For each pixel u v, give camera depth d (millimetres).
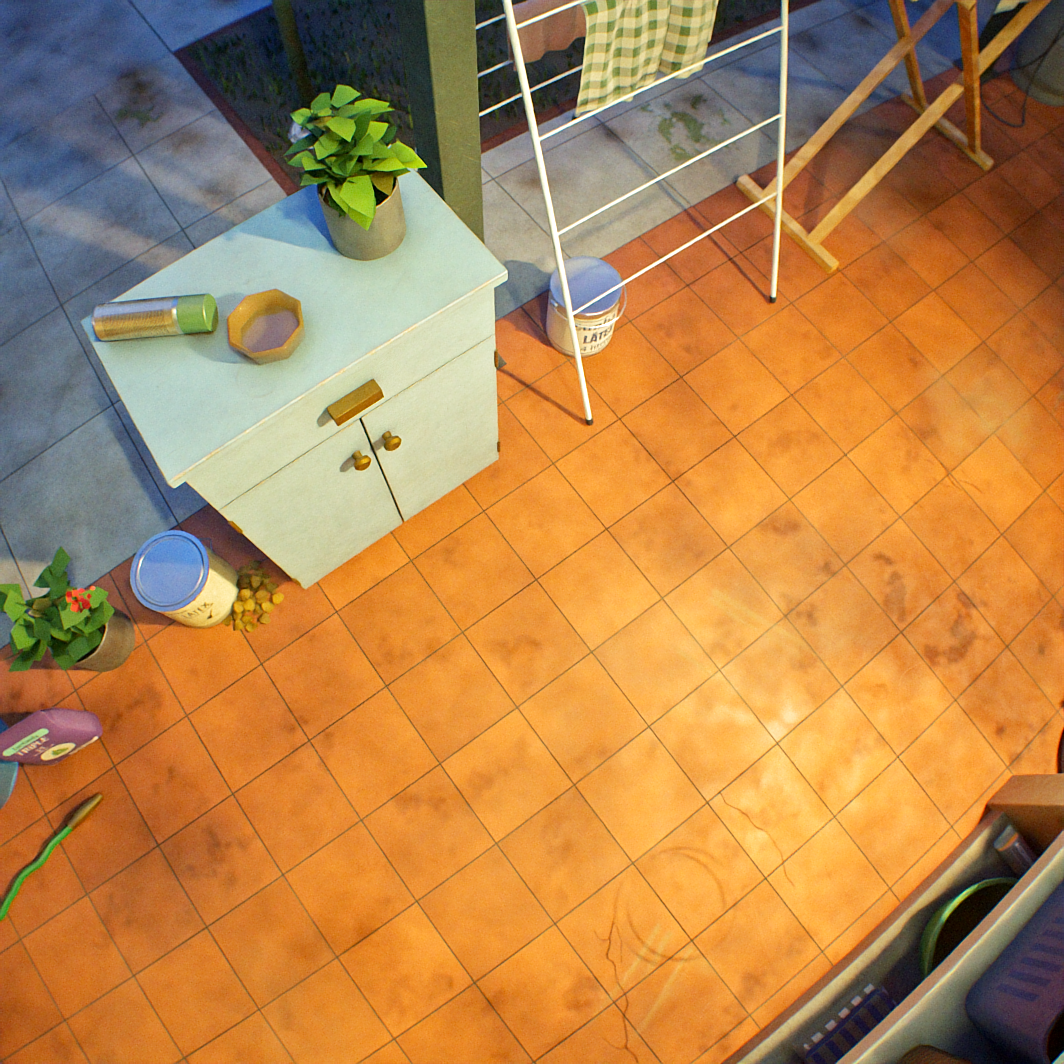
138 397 924
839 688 1544
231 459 963
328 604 1593
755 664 1560
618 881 1420
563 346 1756
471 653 1563
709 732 1514
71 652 1311
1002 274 1908
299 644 1564
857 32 2234
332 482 1207
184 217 1931
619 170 1988
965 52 1391
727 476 1696
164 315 908
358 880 1415
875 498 1684
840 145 2045
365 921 1390
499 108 2028
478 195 1233
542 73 2114
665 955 1374
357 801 1464
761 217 1943
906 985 1302
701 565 1628
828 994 1301
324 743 1500
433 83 962
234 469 987
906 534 1656
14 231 1929
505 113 2054
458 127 1065
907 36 1624
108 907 1381
